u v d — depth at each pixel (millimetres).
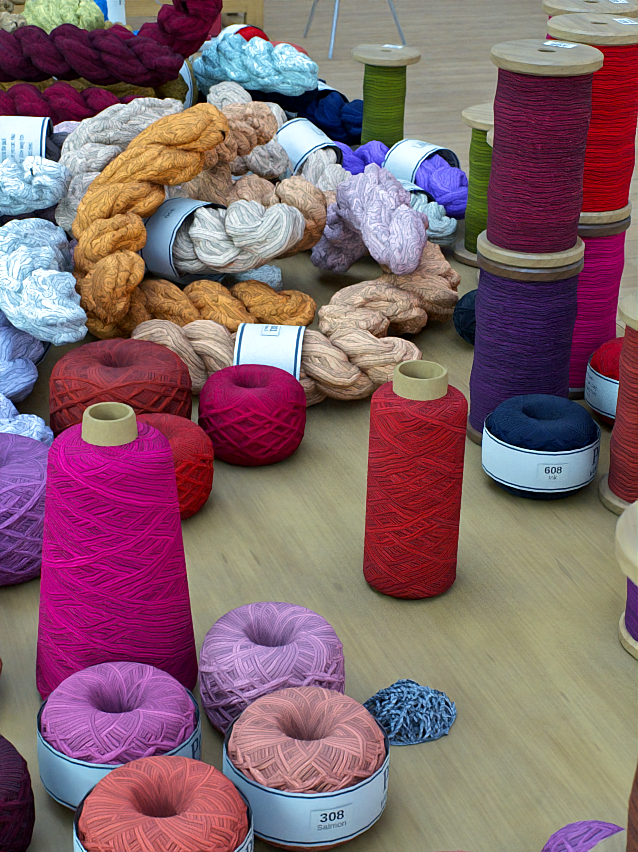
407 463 980
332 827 783
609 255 1276
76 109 1693
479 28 6783
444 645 980
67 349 1390
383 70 1815
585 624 1006
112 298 1292
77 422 1157
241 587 1035
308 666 858
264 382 1204
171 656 891
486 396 1215
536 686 942
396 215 1375
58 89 1698
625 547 485
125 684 836
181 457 1085
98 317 1295
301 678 856
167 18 1755
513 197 1148
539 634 994
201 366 1276
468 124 1563
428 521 997
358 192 1428
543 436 1127
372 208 1387
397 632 991
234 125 1509
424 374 1002
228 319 1354
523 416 1145
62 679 887
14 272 1222
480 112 1577
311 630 881
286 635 891
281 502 1143
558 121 1119
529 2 7363
